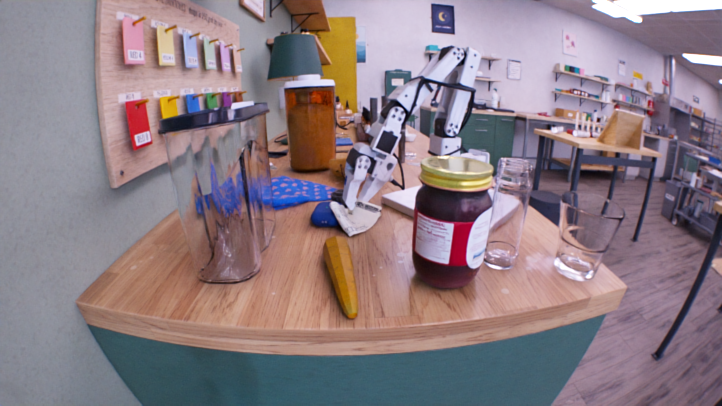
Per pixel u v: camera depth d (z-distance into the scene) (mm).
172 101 466
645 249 1831
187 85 538
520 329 268
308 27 2075
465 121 461
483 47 3694
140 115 374
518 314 259
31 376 148
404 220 471
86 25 240
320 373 280
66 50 218
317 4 1477
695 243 1736
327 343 262
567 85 3856
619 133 1709
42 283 202
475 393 309
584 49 3600
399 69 3735
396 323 260
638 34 3075
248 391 295
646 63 3555
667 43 2760
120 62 320
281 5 1390
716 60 2086
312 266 354
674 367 752
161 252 377
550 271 315
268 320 265
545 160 4239
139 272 326
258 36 1051
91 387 240
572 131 2024
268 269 347
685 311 744
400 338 262
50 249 223
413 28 3611
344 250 334
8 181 159
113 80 312
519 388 315
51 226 227
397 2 3469
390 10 3514
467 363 283
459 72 416
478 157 488
